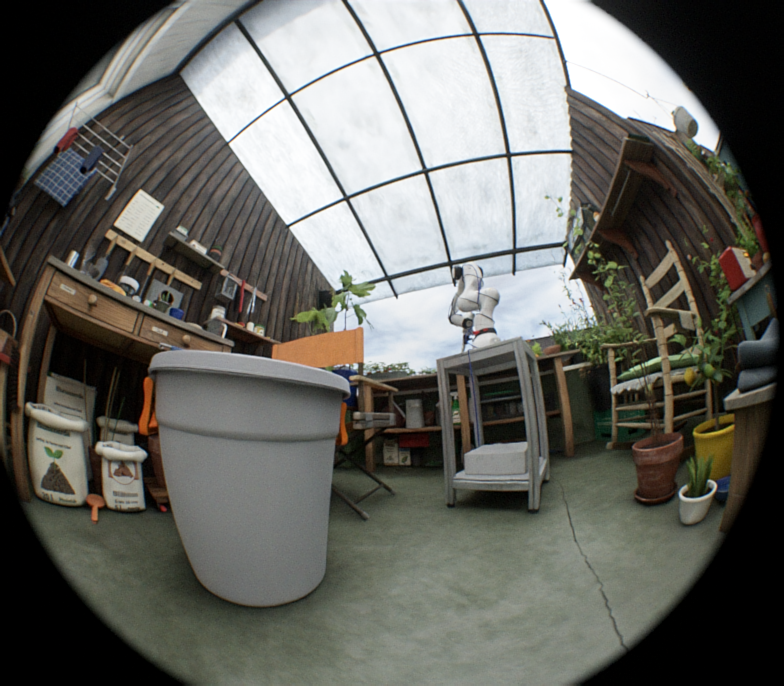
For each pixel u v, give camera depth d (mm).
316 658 107
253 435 314
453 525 657
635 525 223
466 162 1584
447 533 602
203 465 270
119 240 667
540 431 954
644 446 403
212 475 270
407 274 2794
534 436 688
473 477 840
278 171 1774
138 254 810
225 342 926
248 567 237
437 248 2520
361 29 624
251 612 186
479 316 1139
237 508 270
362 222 2303
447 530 624
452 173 1757
